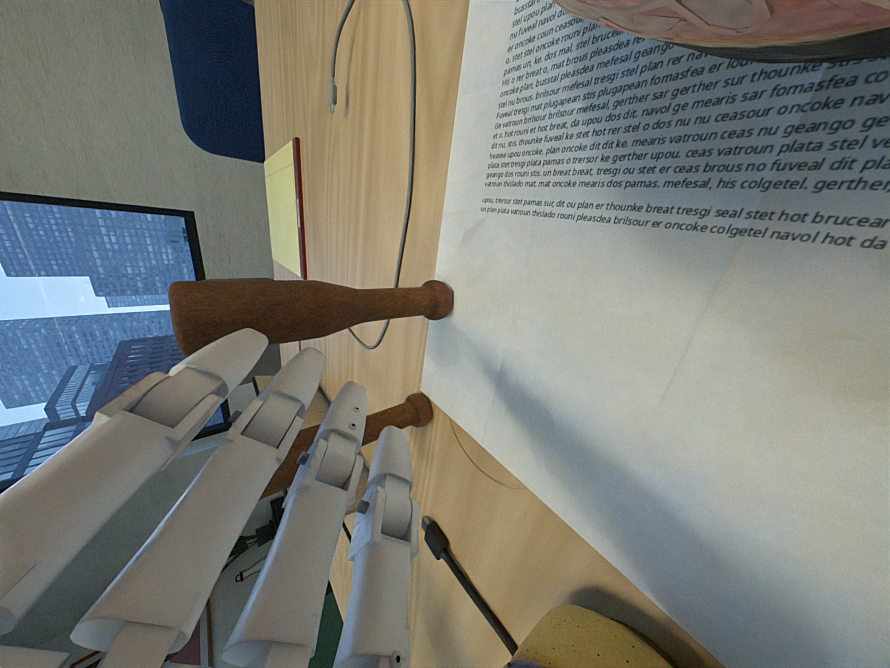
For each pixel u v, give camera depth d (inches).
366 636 2.02
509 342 6.17
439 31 6.60
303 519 2.31
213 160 53.92
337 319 5.42
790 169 2.94
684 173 3.59
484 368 6.88
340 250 13.40
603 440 4.86
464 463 8.06
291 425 2.84
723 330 3.51
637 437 4.43
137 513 70.98
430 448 9.41
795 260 2.99
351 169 11.30
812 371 3.00
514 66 5.22
